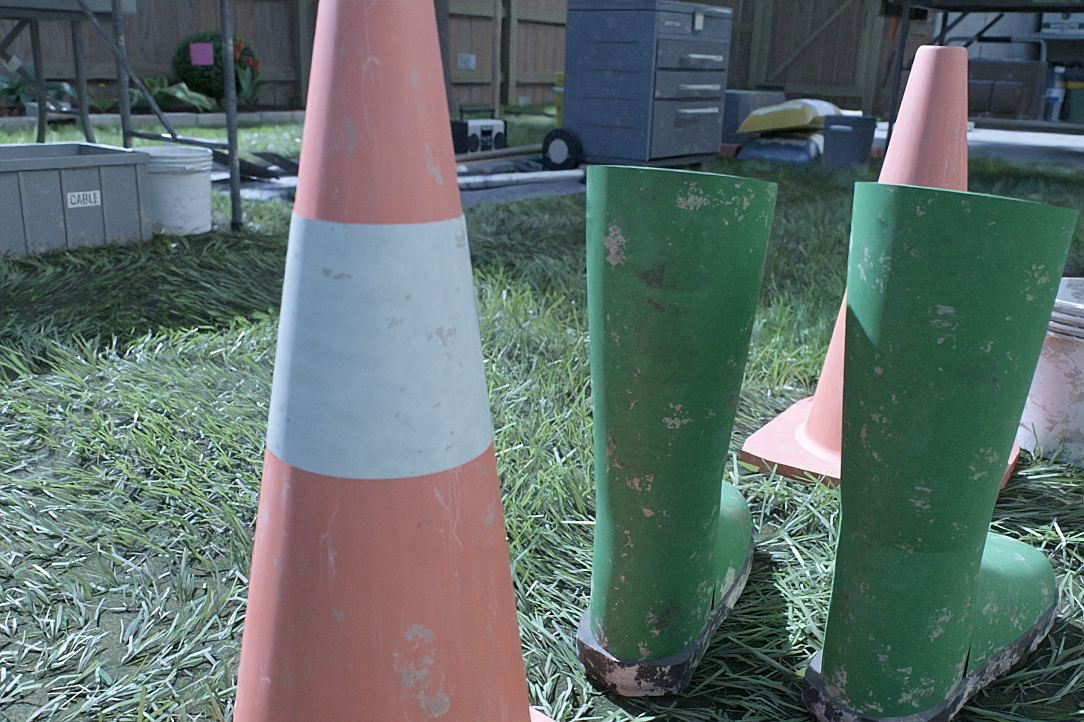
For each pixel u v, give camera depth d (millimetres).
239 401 1207
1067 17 5610
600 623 701
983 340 556
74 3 2620
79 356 1365
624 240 608
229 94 2328
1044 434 1159
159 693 665
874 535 620
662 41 3579
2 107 5526
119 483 1009
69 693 681
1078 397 1121
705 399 638
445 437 446
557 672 725
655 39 3548
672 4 3590
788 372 1446
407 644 451
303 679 455
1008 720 664
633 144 3686
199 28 6365
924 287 555
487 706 481
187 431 1117
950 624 635
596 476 696
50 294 1749
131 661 719
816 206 3023
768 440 1142
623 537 675
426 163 425
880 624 624
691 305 609
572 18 3736
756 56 9715
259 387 1250
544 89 9242
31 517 895
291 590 453
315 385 434
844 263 2114
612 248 617
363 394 430
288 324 444
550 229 2616
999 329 554
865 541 626
